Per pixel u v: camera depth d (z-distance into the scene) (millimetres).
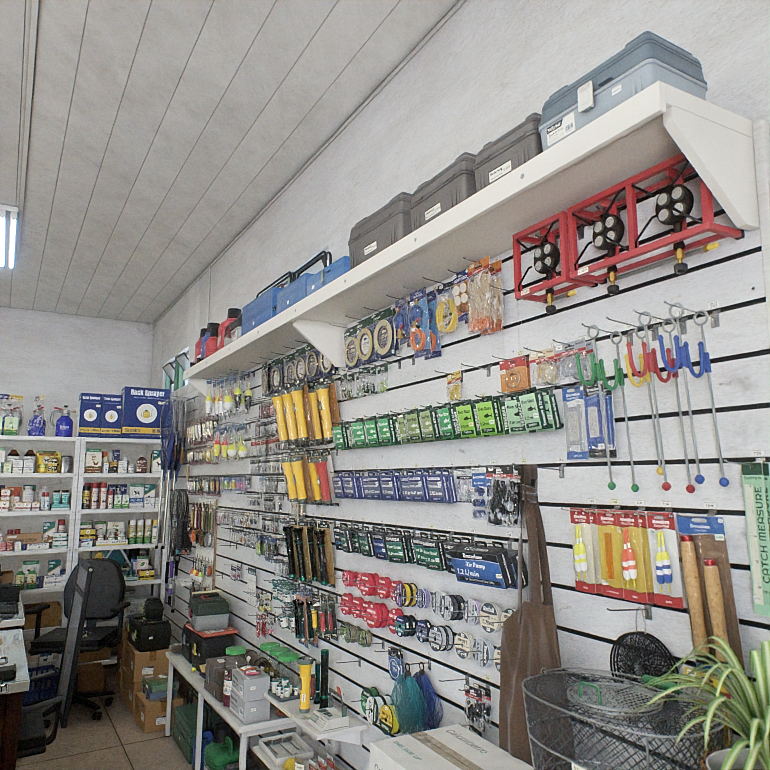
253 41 2735
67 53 2818
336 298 2662
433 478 2256
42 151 3641
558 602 1826
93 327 7236
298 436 3296
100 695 4872
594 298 1793
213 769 3469
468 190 1914
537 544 1722
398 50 2783
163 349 6966
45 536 5608
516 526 1994
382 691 2597
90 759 3983
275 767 2802
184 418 5710
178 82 3013
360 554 2835
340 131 3369
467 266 2269
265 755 2923
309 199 3695
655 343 1612
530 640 1696
